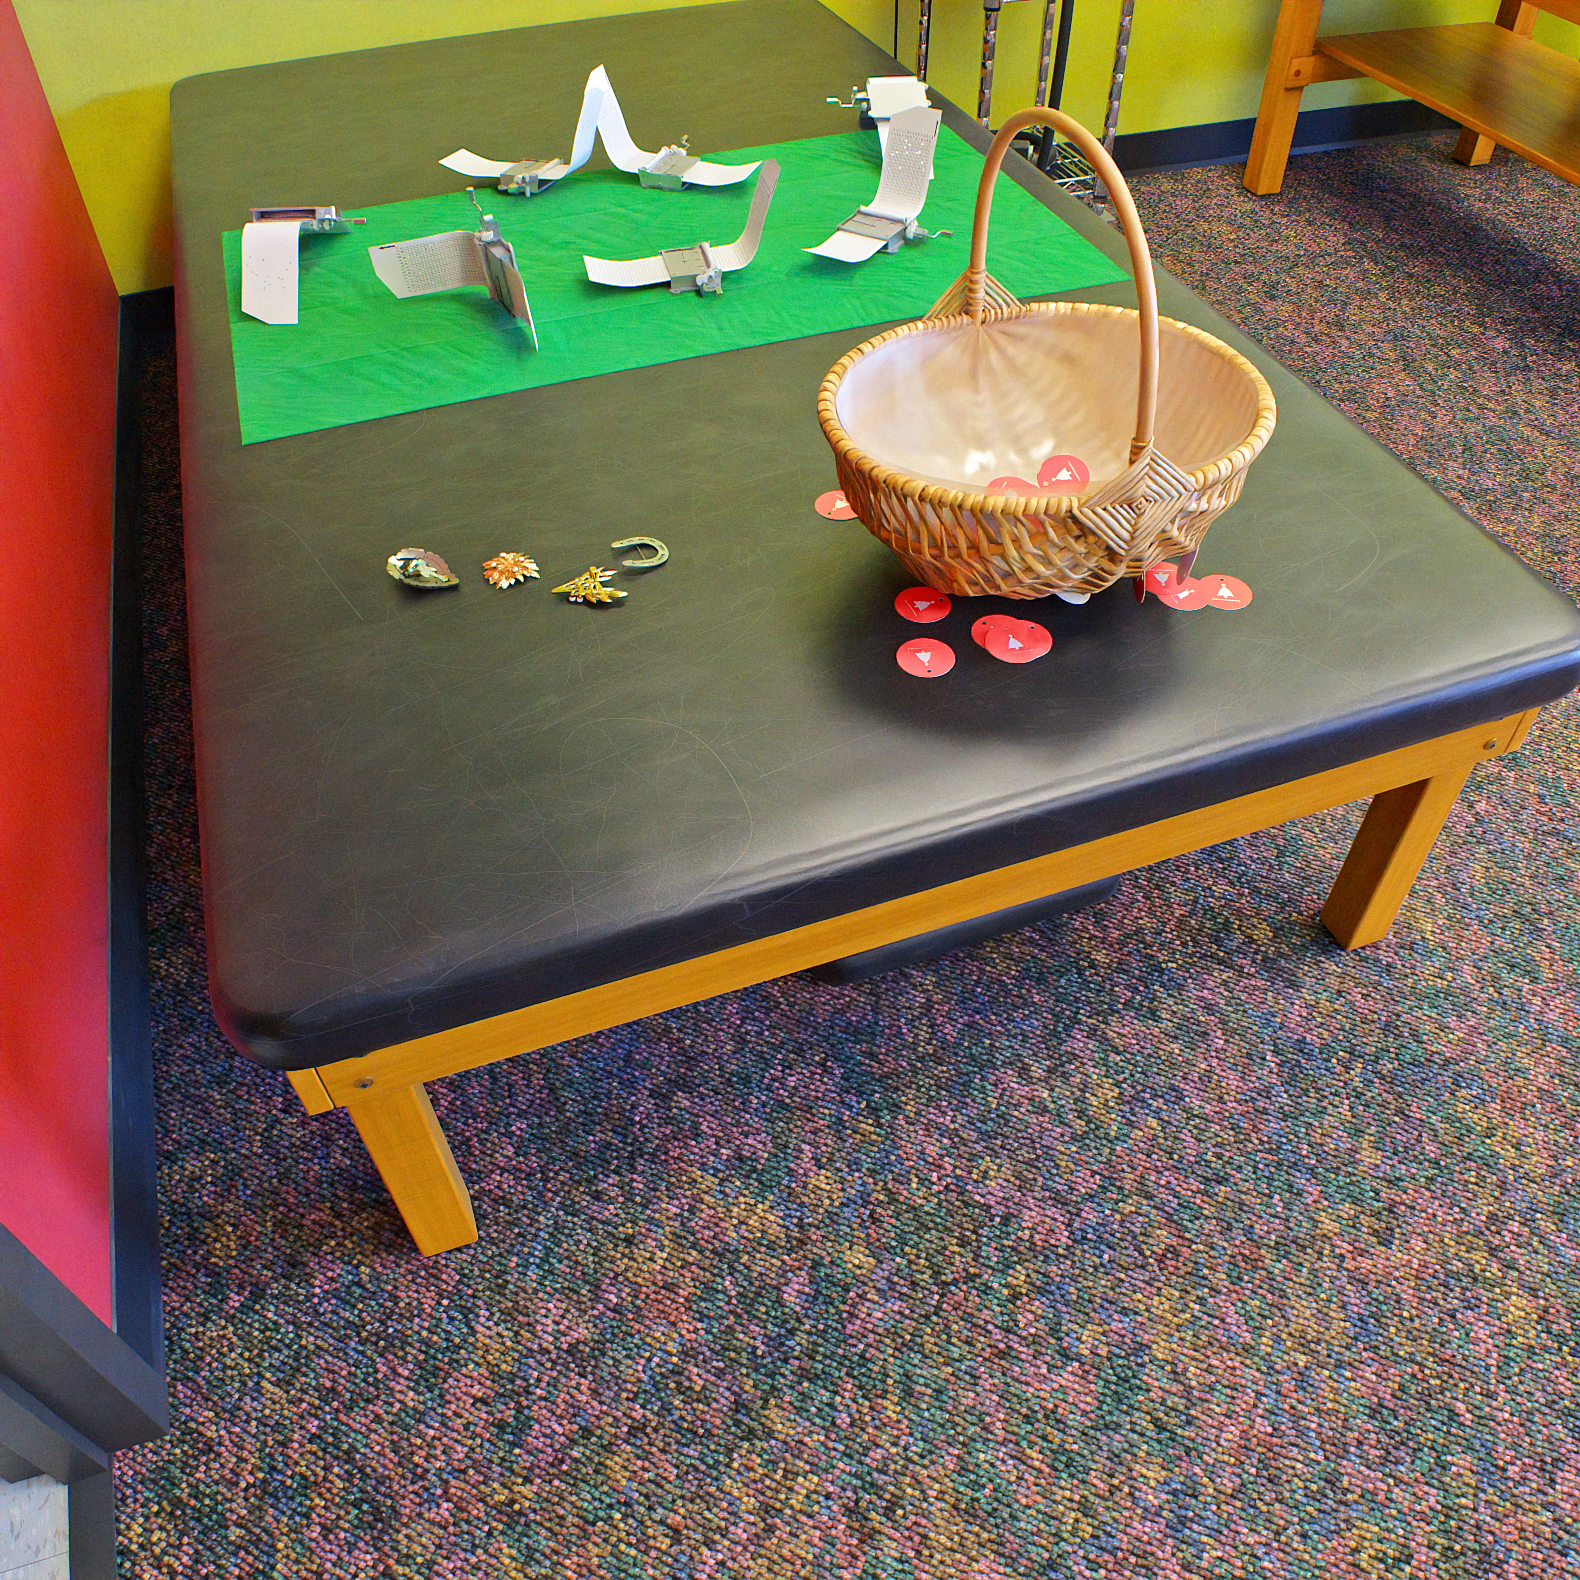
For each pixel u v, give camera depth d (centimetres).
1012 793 101.5
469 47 228.2
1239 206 294.1
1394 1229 127.1
